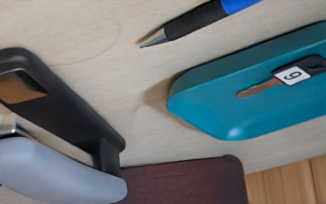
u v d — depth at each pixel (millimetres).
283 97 424
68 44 356
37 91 380
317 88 416
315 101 425
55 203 410
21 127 349
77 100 403
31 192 377
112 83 399
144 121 450
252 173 567
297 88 414
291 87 412
